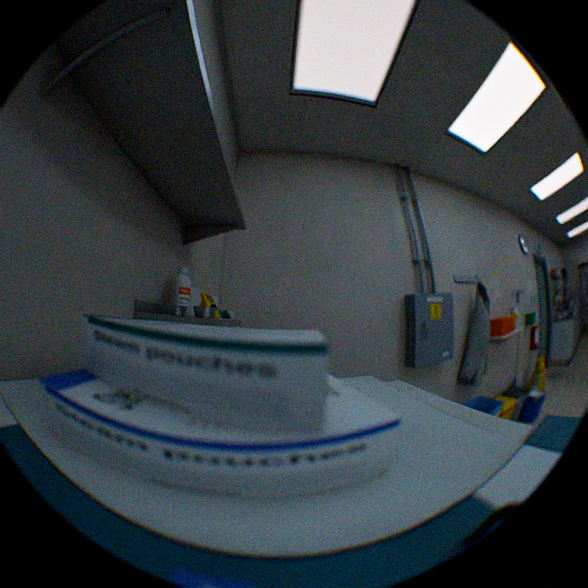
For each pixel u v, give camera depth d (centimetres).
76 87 9.1
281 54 64.5
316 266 128.6
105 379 10.7
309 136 130.5
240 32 47.8
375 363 116.4
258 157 146.6
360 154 144.2
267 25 44.7
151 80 16.4
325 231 134.2
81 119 14.8
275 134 129.4
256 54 63.9
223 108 90.5
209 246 100.9
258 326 119.1
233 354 10.2
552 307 134.8
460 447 7.6
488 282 133.6
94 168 23.2
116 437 6.3
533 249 153.6
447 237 140.0
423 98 76.1
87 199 23.5
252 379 9.8
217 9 29.6
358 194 142.6
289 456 7.9
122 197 34.0
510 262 141.7
